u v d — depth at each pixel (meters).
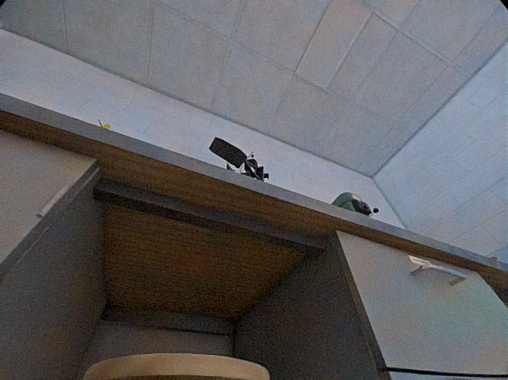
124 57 1.878
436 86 2.085
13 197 0.260
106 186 0.369
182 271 0.600
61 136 0.327
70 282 0.387
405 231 0.548
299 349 0.481
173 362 0.292
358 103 2.177
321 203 0.474
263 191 0.418
